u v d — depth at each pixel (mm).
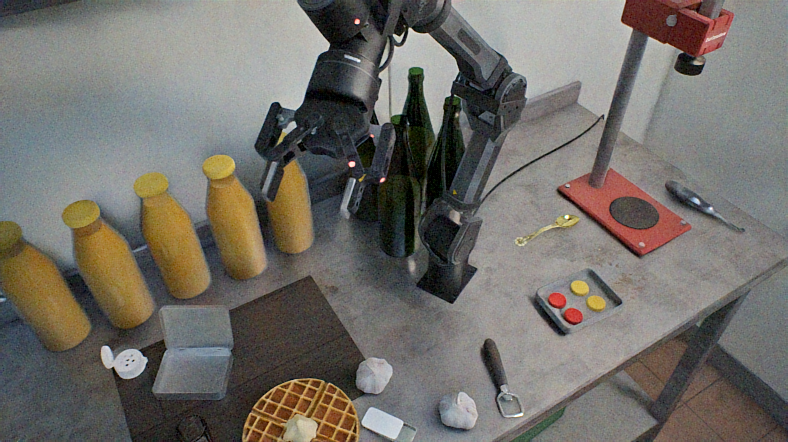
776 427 1834
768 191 1594
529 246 1181
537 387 953
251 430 885
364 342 1021
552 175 1342
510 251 1172
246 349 1011
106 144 975
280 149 604
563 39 1410
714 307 1081
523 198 1286
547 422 1602
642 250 1149
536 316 1055
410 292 1100
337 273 1137
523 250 1173
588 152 1401
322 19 581
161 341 1025
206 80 999
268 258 1169
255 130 1110
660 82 1752
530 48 1369
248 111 1078
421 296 1093
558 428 1633
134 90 945
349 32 599
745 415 1864
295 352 1005
